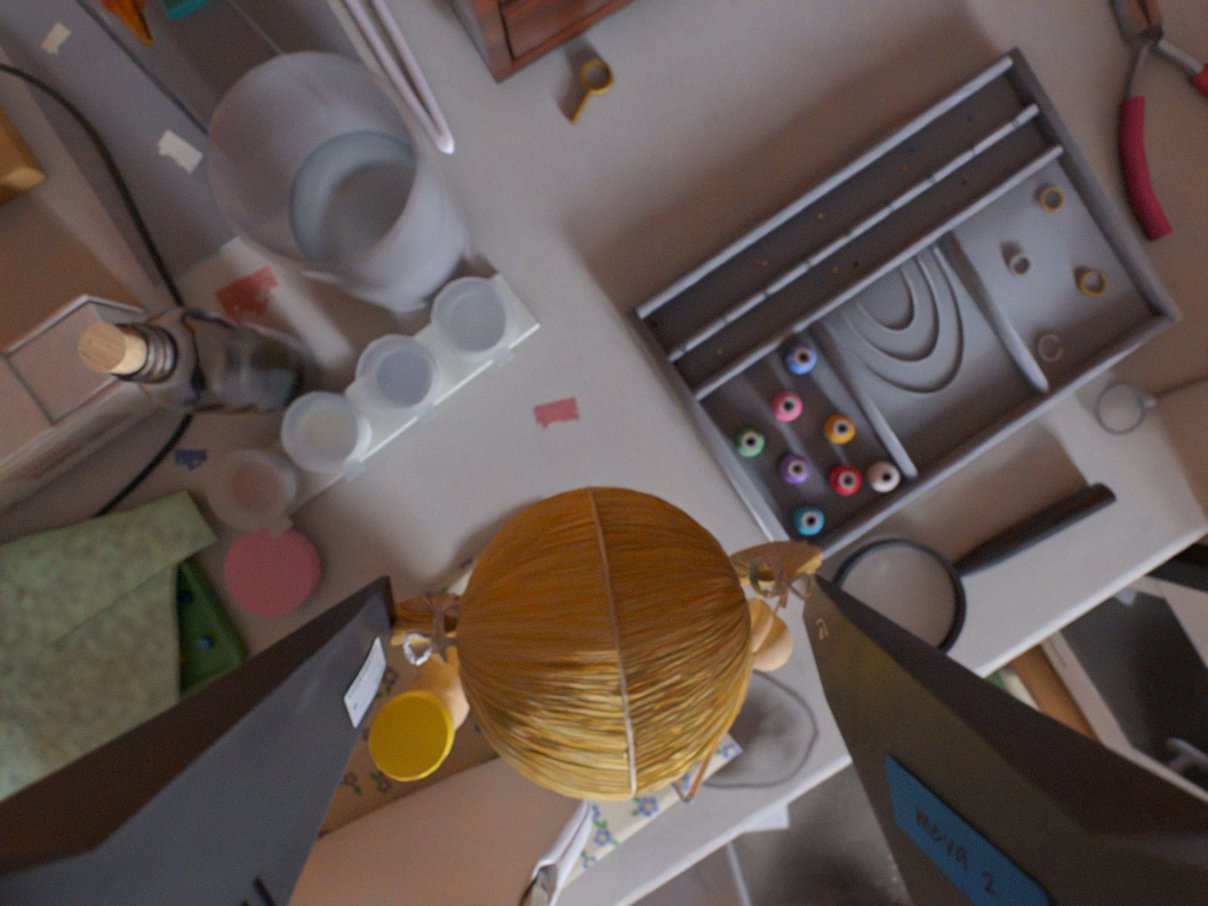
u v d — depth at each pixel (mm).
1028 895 60
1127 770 61
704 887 585
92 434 259
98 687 269
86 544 261
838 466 275
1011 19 277
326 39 269
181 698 284
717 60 275
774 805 294
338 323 277
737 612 90
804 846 1065
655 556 87
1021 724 67
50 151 271
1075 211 276
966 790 68
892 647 83
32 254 273
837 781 1060
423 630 100
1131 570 291
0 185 261
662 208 277
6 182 261
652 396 282
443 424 280
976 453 274
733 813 292
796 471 276
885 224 275
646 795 289
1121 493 288
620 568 84
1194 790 488
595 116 275
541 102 274
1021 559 289
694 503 284
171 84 268
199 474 279
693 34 274
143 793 57
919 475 279
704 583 87
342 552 282
